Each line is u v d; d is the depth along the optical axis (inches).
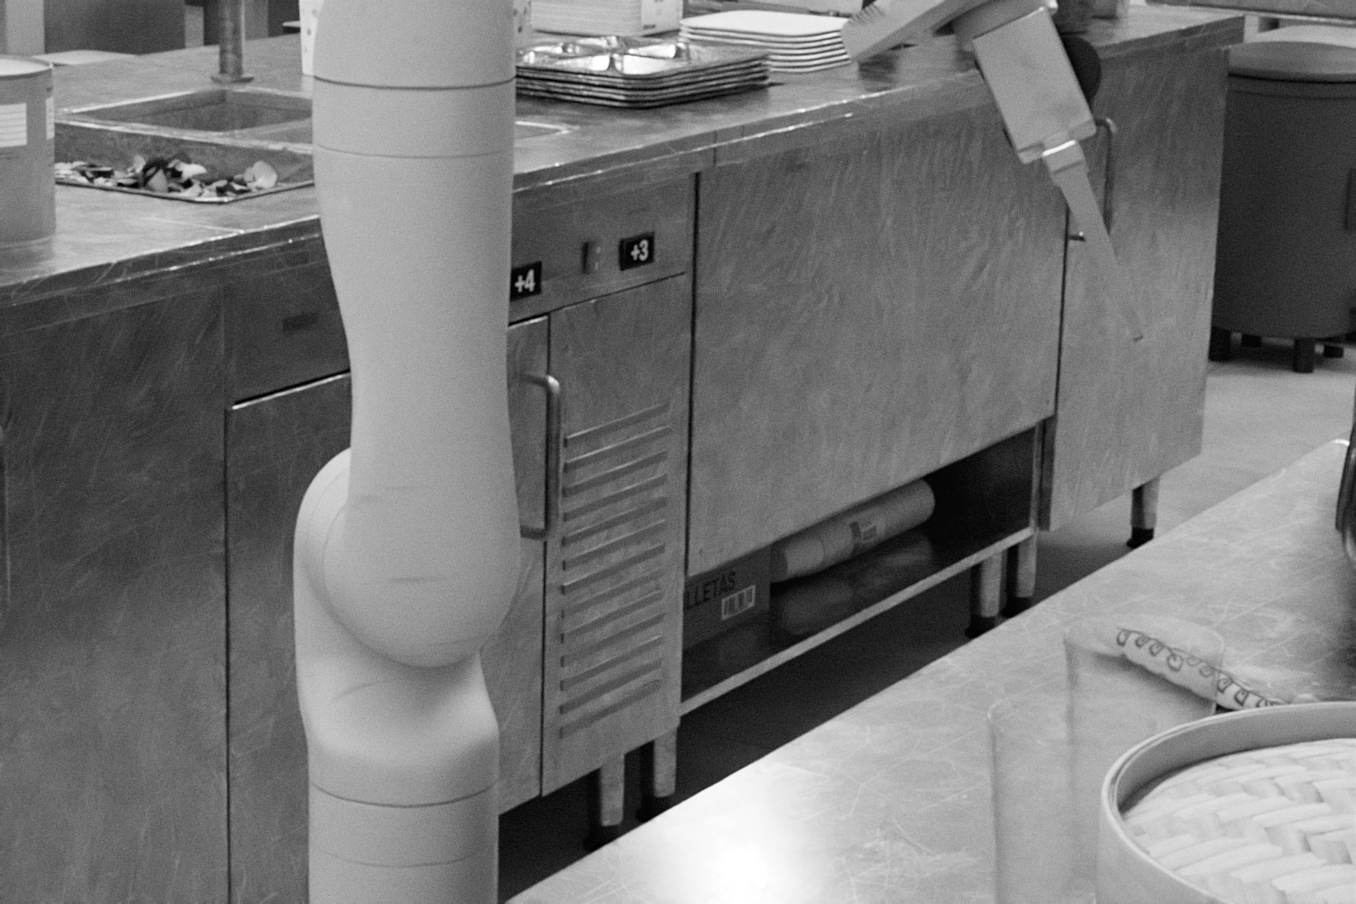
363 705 58.72
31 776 108.37
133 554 111.23
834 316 154.54
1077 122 61.03
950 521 182.03
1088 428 184.47
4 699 106.56
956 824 56.75
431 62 54.05
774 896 53.21
